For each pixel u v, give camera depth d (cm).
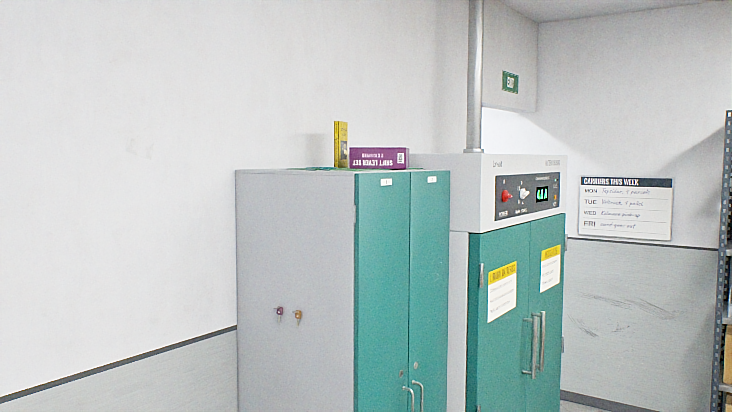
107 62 163.3
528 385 277.1
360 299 177.8
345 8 250.1
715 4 381.3
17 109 144.6
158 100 177.2
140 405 177.3
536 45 444.7
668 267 406.5
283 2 219.1
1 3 140.5
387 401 193.4
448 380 234.8
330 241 181.3
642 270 416.0
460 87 343.2
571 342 447.5
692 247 397.4
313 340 187.7
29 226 148.3
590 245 435.1
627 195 417.1
